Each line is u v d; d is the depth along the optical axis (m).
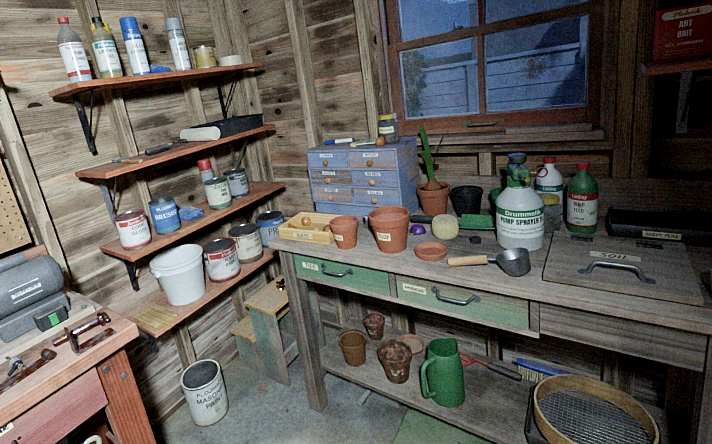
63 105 1.505
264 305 1.808
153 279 1.838
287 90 2.029
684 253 0.930
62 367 0.896
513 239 1.108
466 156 1.556
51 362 0.922
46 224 1.390
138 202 1.709
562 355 1.558
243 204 1.787
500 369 1.468
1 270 1.022
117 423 1.048
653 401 1.406
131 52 1.425
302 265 1.486
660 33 0.954
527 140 1.289
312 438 1.590
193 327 2.023
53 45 1.473
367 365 1.647
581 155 1.315
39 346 0.999
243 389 1.917
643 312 0.805
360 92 1.763
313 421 1.668
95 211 1.613
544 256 1.067
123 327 1.017
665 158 1.185
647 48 1.067
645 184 1.141
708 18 0.902
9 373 0.894
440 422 1.529
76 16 1.533
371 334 1.782
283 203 2.319
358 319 1.962
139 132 1.755
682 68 0.893
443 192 1.420
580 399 1.272
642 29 1.062
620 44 1.100
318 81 1.889
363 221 1.474
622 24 1.085
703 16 0.905
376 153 1.444
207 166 1.835
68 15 1.510
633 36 1.078
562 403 1.260
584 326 0.920
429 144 1.505
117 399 1.046
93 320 1.032
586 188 1.103
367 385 1.550
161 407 1.836
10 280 1.013
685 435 1.153
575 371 1.544
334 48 1.781
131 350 1.755
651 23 1.047
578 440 1.190
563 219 1.260
